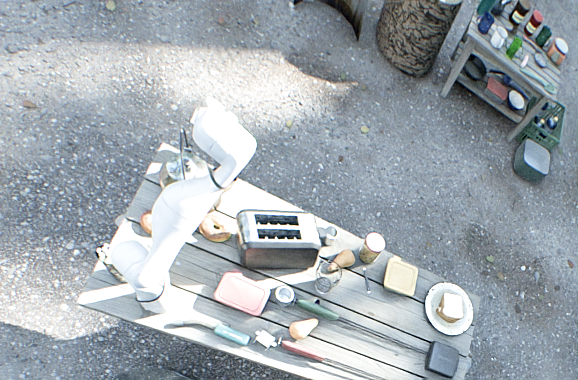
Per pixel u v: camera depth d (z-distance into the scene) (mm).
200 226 1282
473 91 2808
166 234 874
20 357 1615
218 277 1304
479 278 2738
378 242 1452
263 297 1304
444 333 1634
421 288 1645
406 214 2557
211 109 738
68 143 1805
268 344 1312
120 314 1169
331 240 1453
